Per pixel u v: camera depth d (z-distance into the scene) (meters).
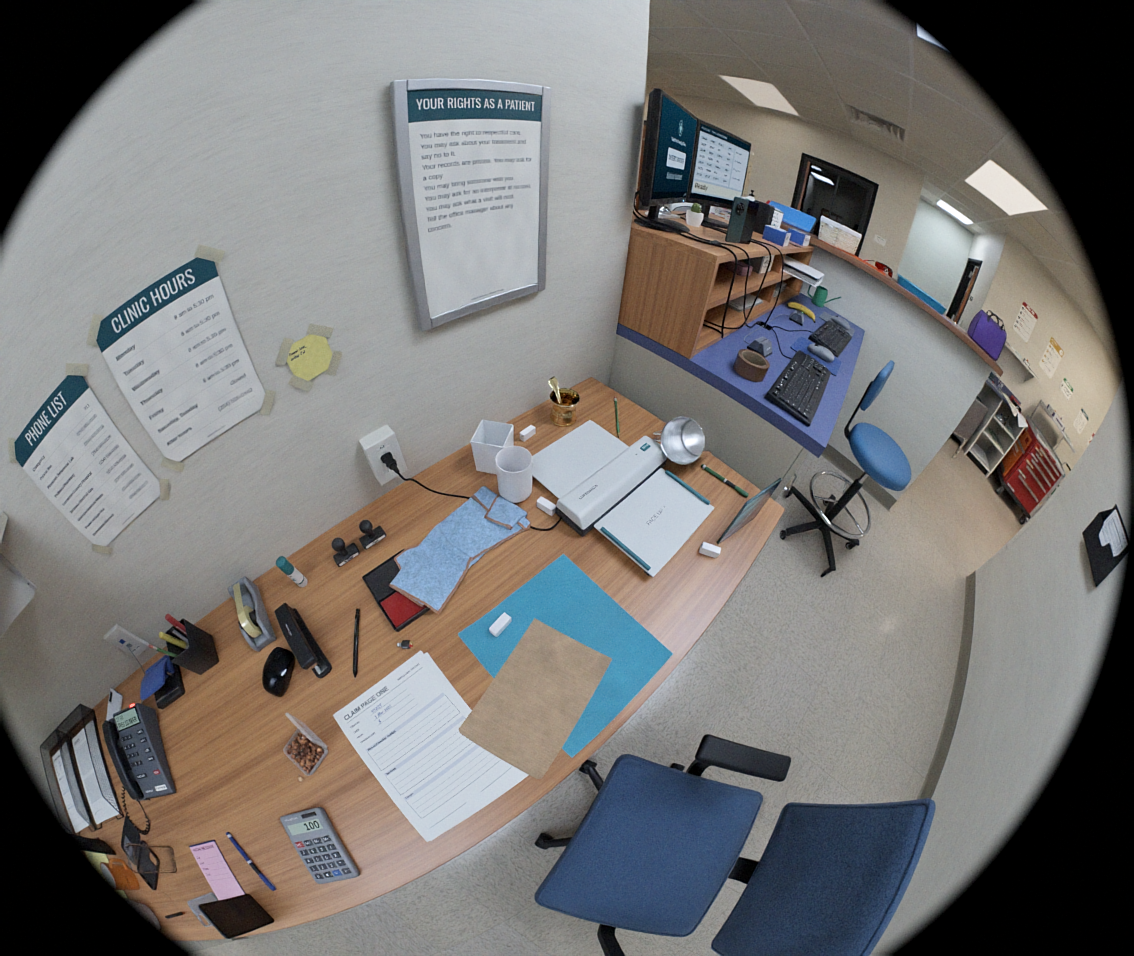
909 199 1.629
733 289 0.933
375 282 0.512
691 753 1.008
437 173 0.434
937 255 2.404
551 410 0.978
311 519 0.699
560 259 0.749
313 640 0.575
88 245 0.119
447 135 0.392
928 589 1.317
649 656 0.595
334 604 0.636
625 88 0.484
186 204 0.214
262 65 0.137
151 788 0.240
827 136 1.894
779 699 1.102
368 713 0.506
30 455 0.141
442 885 0.666
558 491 0.812
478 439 0.835
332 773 0.424
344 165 0.342
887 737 0.859
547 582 0.691
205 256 0.283
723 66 1.363
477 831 0.390
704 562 0.720
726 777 0.927
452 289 0.609
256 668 0.523
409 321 0.607
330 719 0.489
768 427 0.848
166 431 0.365
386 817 0.388
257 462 0.534
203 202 0.232
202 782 0.326
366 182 0.384
